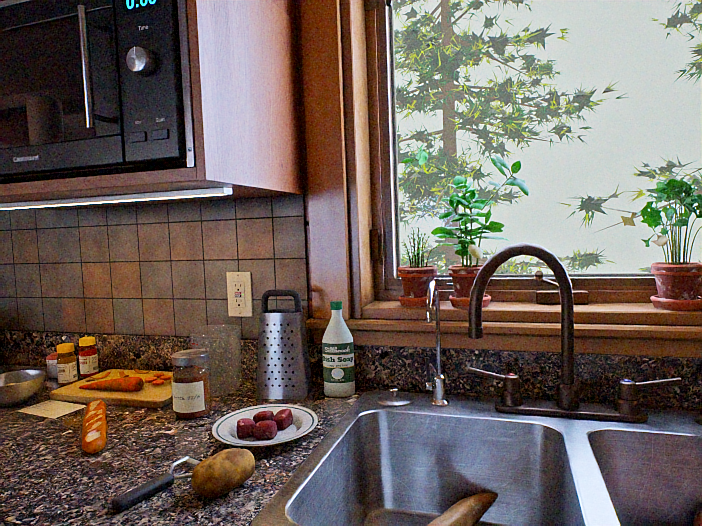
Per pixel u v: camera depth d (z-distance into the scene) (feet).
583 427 2.829
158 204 4.235
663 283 3.214
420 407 3.240
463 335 3.487
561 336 3.026
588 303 3.580
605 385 3.217
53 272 4.662
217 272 4.104
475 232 3.569
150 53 2.548
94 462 2.627
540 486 2.906
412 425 3.161
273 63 3.362
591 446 2.754
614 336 3.151
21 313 4.830
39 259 4.704
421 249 3.681
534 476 2.929
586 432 2.761
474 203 3.475
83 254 4.533
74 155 2.789
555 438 2.824
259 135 3.158
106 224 4.425
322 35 3.635
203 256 4.135
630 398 2.895
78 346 4.588
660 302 3.212
